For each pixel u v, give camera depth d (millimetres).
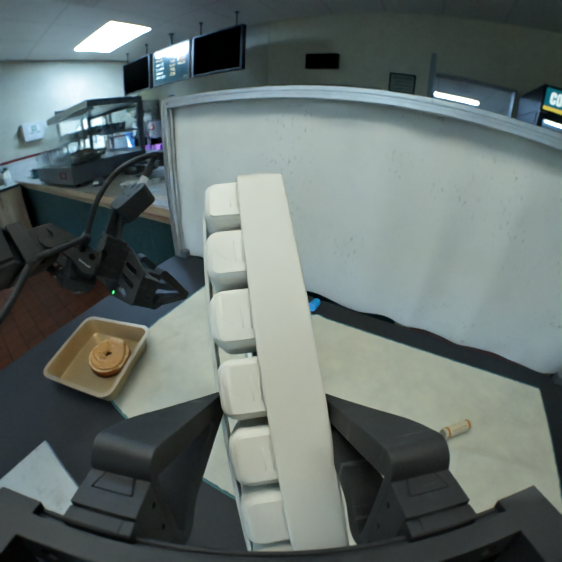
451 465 381
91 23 1790
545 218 415
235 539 292
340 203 665
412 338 684
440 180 512
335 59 2385
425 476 56
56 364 490
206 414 102
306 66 2575
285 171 682
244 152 714
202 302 782
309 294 997
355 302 768
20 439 347
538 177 386
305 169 657
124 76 3323
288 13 2200
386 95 444
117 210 269
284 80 2833
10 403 404
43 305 1803
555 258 436
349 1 1779
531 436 396
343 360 620
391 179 564
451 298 629
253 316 120
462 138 441
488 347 626
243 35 2272
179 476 83
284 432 104
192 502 78
